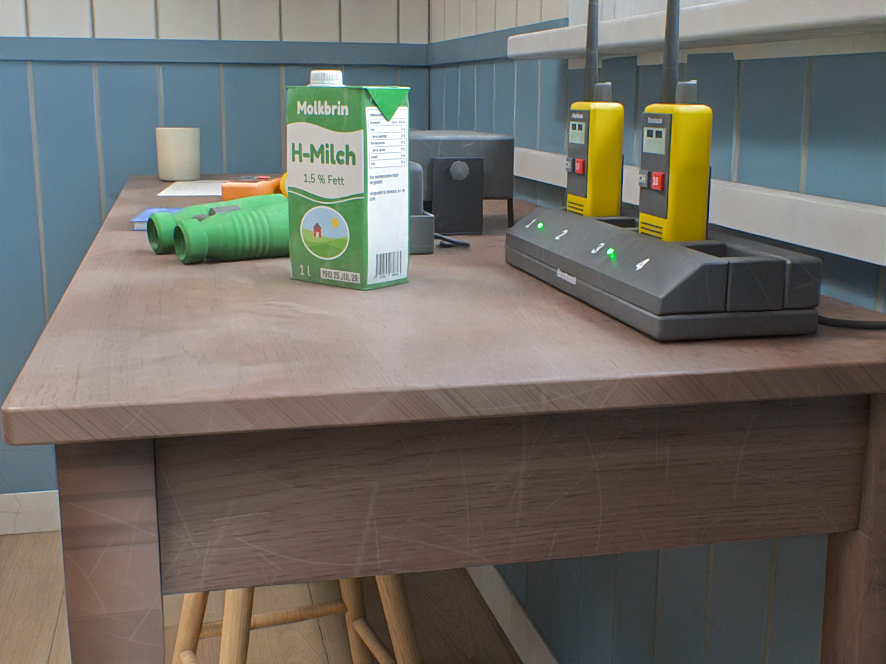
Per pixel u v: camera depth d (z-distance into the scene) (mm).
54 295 2268
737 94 1065
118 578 631
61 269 2261
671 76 851
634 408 704
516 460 692
